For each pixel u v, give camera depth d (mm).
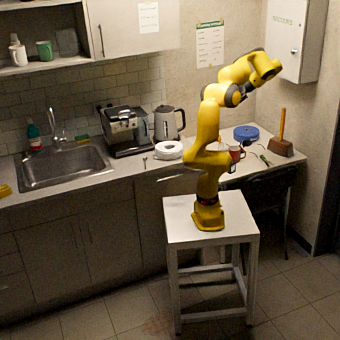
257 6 2746
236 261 2630
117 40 2173
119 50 2202
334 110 2345
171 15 2225
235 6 2683
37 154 2519
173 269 2113
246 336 2352
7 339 2424
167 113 2448
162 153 2343
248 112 3130
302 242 2958
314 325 2392
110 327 2458
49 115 2276
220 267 2653
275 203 2696
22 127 2496
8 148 2521
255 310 2509
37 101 2460
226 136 2964
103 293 2697
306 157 2631
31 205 2093
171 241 2017
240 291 2483
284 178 2495
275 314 2475
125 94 2660
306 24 2205
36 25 2239
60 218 2246
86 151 2609
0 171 2361
